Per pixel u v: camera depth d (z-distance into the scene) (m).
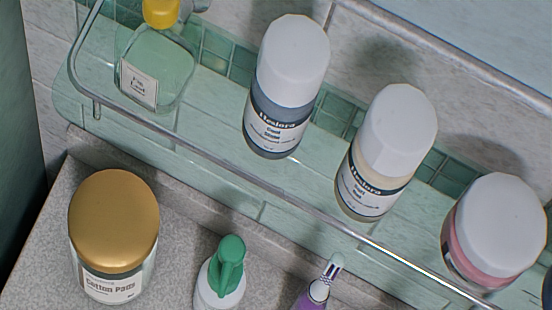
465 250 0.620
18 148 1.028
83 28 0.669
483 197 0.620
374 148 0.578
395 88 0.576
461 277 0.643
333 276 0.783
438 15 0.605
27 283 1.026
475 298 0.621
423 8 0.607
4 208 1.068
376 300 0.975
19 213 1.138
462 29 0.604
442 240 0.654
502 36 0.589
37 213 1.223
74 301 1.021
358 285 0.977
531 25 0.567
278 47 0.582
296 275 1.027
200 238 1.041
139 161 1.009
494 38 0.595
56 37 0.880
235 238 0.869
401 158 0.569
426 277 0.627
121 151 1.012
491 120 0.653
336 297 1.021
